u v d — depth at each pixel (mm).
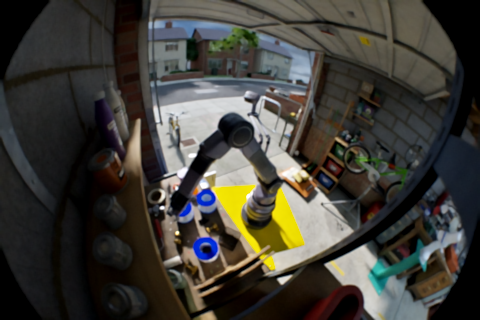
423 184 64
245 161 2533
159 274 143
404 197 79
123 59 539
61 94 113
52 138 102
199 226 658
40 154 69
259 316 161
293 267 325
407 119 844
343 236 1452
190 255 536
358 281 898
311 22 620
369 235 147
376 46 432
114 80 547
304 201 1932
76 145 192
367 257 1126
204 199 754
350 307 107
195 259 525
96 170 179
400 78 607
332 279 209
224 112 4399
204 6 594
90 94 265
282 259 1276
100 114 213
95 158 201
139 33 494
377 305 494
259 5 548
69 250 84
